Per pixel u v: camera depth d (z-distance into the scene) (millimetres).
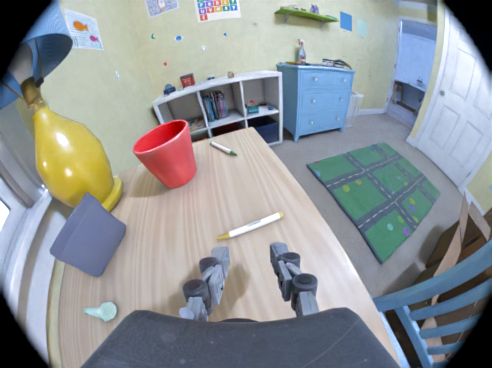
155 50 829
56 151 110
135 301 125
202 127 1206
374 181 1031
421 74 1692
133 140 664
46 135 93
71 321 71
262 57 1166
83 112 294
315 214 189
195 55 994
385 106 2013
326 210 944
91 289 124
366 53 1222
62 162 123
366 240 727
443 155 852
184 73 1081
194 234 191
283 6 722
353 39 1073
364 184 1029
